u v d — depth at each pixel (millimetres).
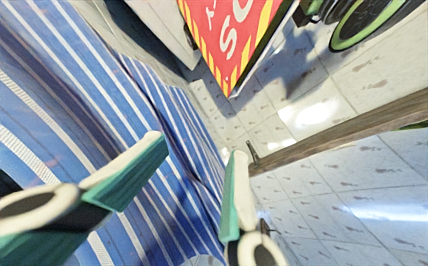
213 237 230
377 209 448
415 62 359
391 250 469
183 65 671
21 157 109
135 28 480
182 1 321
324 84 418
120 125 211
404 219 433
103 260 114
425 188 401
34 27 209
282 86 468
